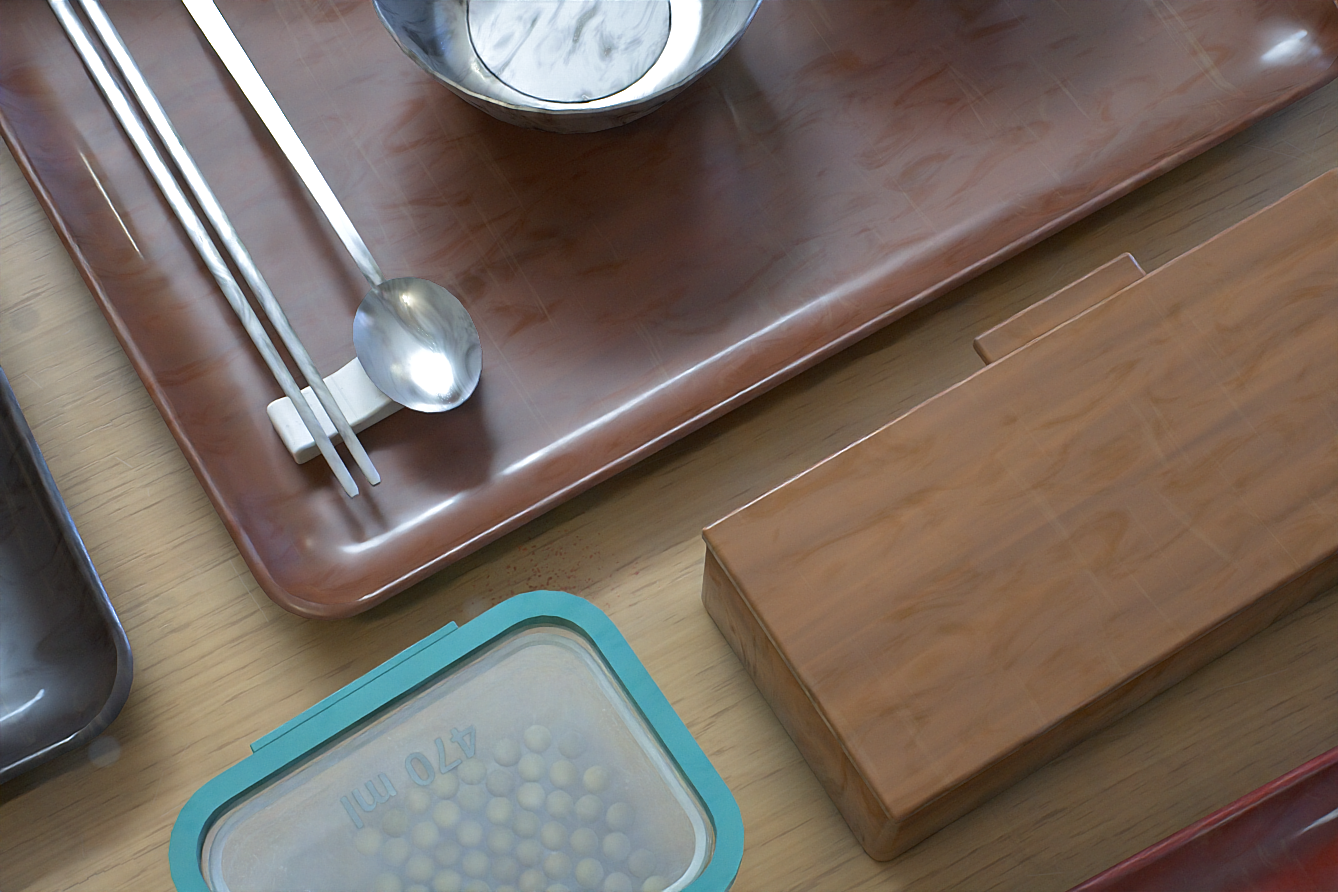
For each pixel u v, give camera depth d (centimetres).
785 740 78.8
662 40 86.9
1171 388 77.6
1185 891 76.1
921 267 84.3
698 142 86.4
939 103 87.3
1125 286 79.0
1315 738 79.2
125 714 78.7
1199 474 76.4
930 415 77.0
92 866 76.8
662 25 87.1
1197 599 74.8
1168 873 75.7
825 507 75.8
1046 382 77.5
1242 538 75.6
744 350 83.2
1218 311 78.6
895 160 86.3
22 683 78.3
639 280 84.3
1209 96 87.5
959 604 74.6
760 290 84.3
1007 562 75.2
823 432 83.0
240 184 85.4
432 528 80.3
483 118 86.6
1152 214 86.5
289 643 79.8
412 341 82.0
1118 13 88.9
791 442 82.9
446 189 85.5
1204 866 76.2
